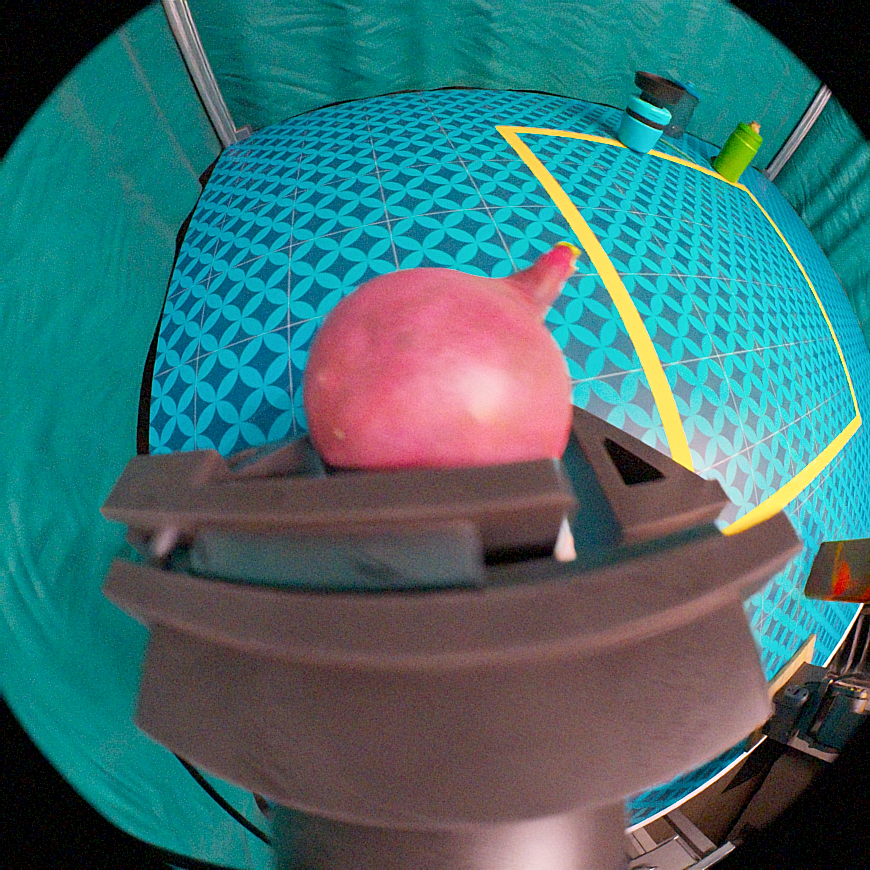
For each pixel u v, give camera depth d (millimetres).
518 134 370
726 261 323
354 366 63
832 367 294
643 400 268
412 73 382
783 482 248
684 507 58
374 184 330
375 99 412
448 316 61
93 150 93
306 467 90
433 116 384
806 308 322
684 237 326
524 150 356
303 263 300
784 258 352
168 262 301
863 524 218
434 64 360
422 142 358
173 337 283
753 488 247
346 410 63
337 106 409
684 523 58
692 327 289
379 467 64
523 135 370
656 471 69
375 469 65
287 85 328
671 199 349
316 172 342
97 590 145
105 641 124
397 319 62
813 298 334
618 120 424
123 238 199
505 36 287
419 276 69
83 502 153
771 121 257
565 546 240
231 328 283
